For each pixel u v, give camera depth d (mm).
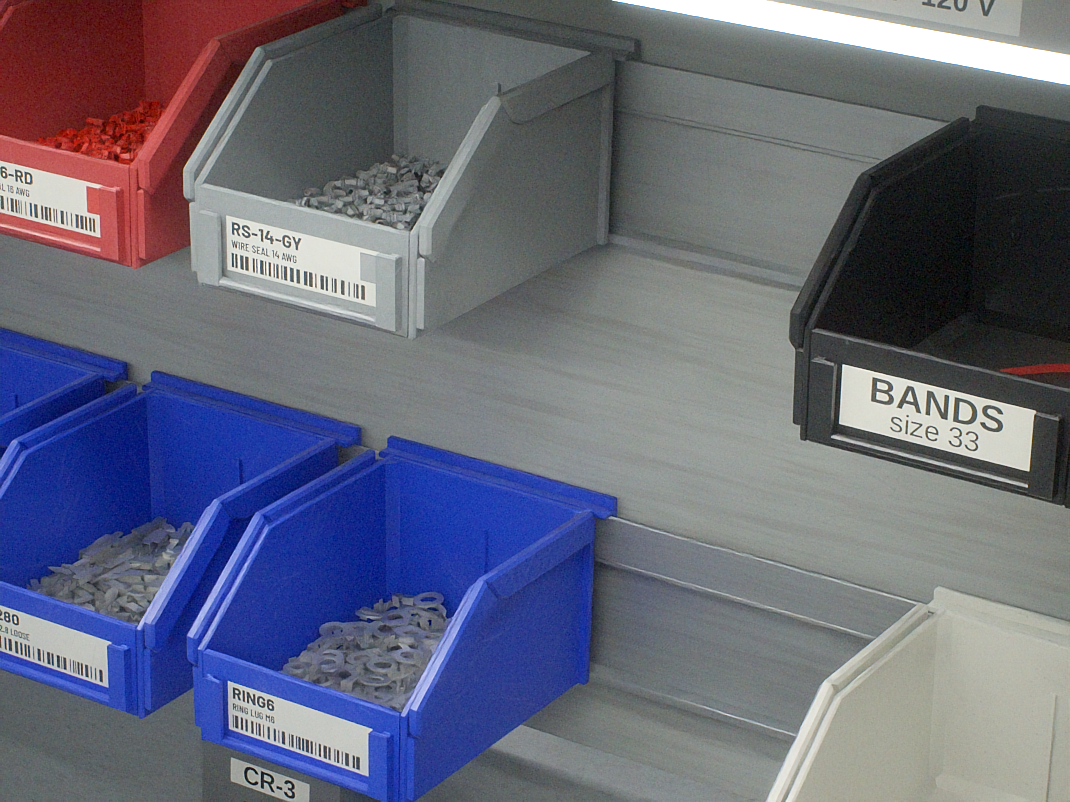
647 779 1272
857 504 1151
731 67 1126
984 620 1123
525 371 1215
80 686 1204
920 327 1051
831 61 1103
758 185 1132
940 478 1129
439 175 1175
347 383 1266
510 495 1218
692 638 1207
